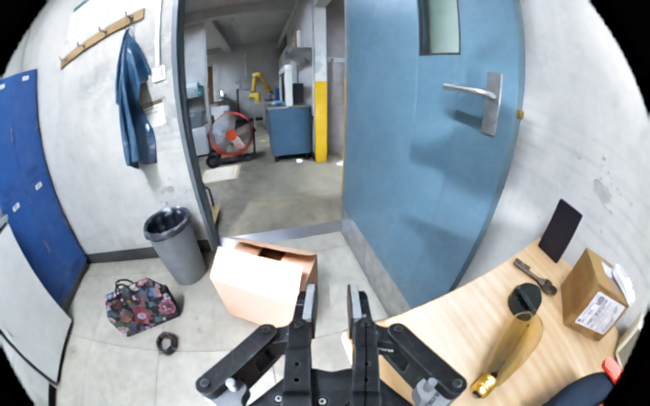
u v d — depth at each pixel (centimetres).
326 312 102.0
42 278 47.4
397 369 9.6
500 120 32.2
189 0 174.4
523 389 11.0
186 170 107.6
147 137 89.8
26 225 38.3
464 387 5.9
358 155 110.5
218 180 247.2
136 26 52.9
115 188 96.2
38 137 44.7
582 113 17.1
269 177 249.2
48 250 59.9
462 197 48.8
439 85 47.0
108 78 62.2
